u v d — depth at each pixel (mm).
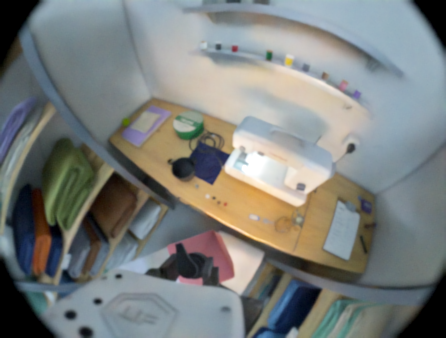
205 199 621
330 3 148
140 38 564
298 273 488
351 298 208
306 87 458
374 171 497
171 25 450
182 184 658
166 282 63
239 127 485
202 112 927
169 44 560
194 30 451
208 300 51
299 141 446
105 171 508
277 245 509
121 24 429
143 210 1104
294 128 655
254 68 512
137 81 841
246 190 645
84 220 575
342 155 587
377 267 280
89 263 441
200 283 136
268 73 500
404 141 270
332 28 185
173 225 1227
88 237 477
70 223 336
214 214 586
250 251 709
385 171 439
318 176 410
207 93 763
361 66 252
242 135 469
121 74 684
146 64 754
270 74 499
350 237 477
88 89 511
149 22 449
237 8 260
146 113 873
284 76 474
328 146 607
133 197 789
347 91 351
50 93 144
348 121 443
